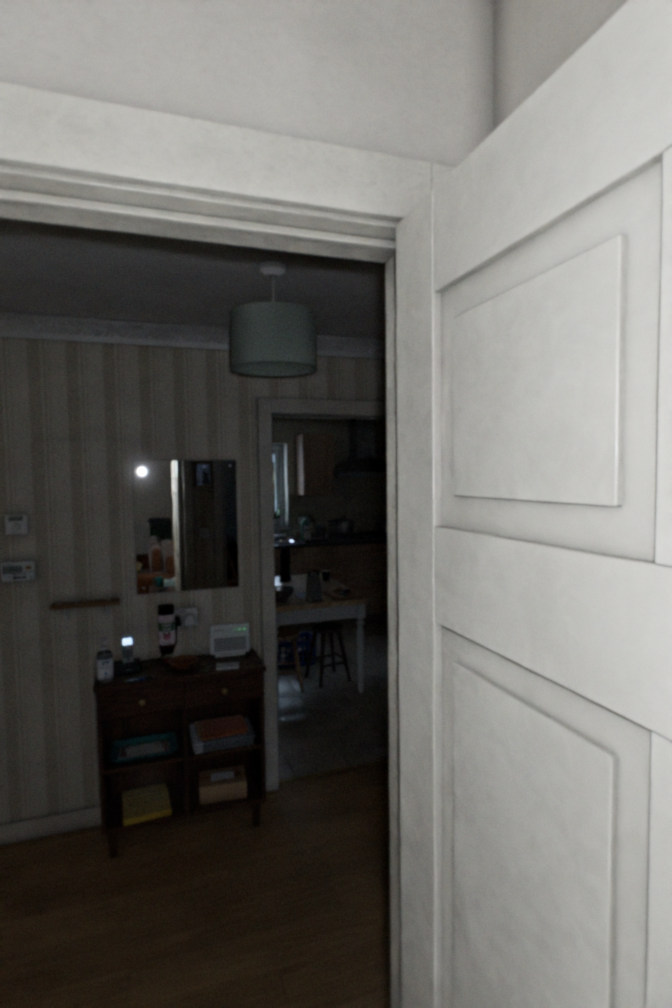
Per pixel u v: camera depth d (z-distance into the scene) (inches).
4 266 77.27
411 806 28.38
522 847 20.23
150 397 110.28
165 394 111.16
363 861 99.66
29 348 103.03
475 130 29.68
